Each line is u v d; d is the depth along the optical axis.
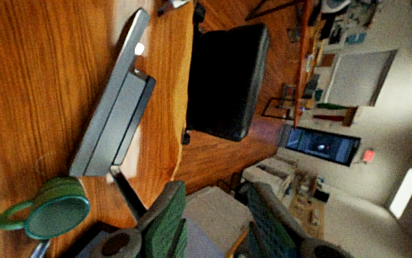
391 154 3.653
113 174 0.417
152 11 0.380
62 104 0.300
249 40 0.503
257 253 0.075
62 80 0.291
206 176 2.178
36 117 0.278
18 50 0.244
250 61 0.513
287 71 3.833
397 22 3.559
